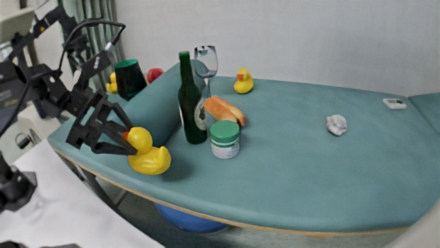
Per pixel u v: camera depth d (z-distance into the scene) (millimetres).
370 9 546
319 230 261
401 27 518
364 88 713
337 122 440
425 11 423
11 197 316
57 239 285
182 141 478
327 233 270
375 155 363
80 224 345
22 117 826
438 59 480
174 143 473
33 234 267
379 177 305
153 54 964
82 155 430
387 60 612
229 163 405
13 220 273
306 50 730
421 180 254
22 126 934
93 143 244
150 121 437
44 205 365
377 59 631
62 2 613
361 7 558
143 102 474
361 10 564
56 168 510
